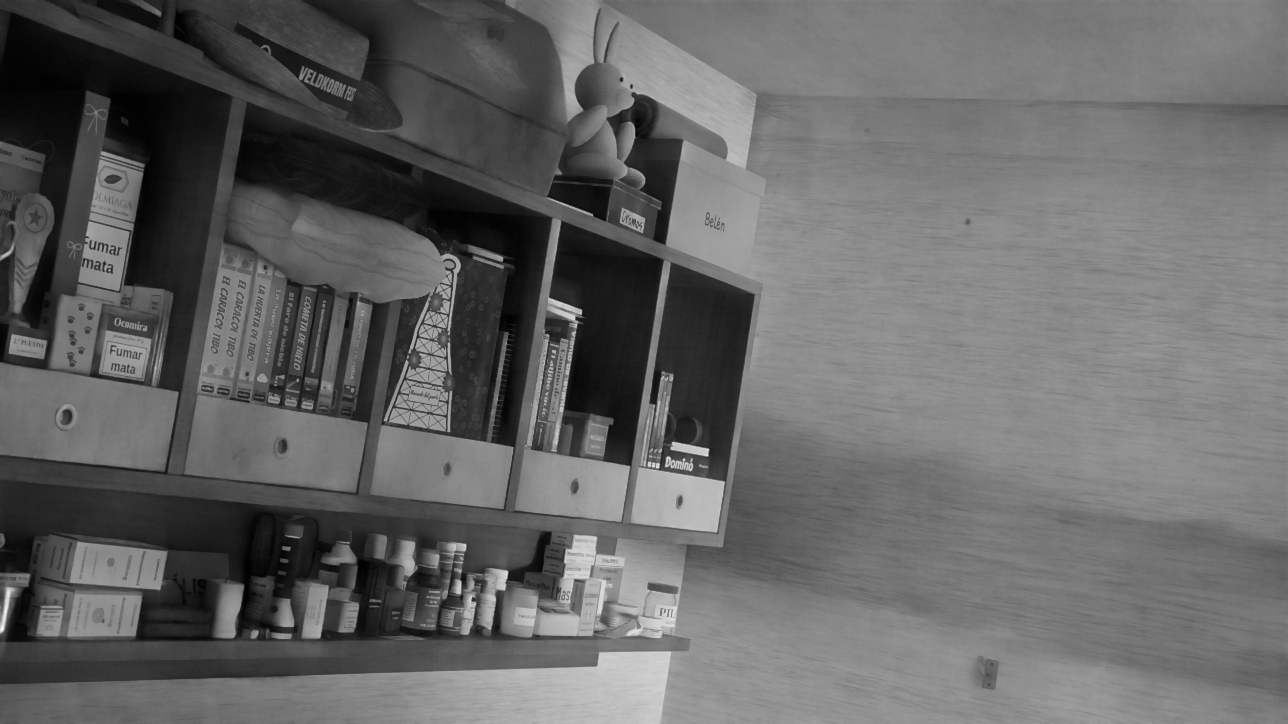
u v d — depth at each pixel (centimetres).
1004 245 360.7
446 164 258.6
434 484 264.4
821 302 380.6
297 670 278.7
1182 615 332.2
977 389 359.5
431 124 252.8
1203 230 340.0
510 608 300.4
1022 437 353.1
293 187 227.1
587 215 292.7
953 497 359.0
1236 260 336.0
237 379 230.8
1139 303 344.5
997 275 360.6
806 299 382.6
